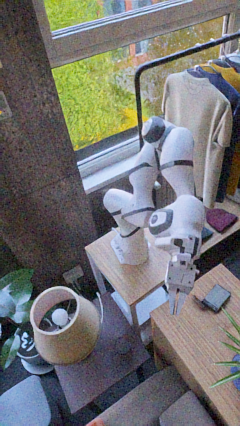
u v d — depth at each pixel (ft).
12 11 3.003
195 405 3.012
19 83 3.452
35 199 4.587
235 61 4.703
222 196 5.285
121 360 4.037
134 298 4.067
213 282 3.943
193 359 3.273
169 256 4.511
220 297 3.721
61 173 4.568
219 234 6.982
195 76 4.486
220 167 4.662
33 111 3.745
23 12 3.060
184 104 4.600
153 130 3.277
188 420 2.915
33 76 3.492
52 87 3.695
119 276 4.359
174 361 3.738
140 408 3.553
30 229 4.895
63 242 5.535
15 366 5.870
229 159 4.707
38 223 4.914
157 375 3.839
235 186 5.329
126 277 4.331
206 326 3.525
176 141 3.019
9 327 6.502
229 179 5.289
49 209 4.866
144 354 4.059
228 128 4.039
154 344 4.453
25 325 5.745
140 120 4.037
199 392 3.299
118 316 4.515
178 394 3.625
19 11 3.036
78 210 5.252
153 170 3.662
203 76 4.041
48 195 4.682
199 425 2.876
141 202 3.610
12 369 5.834
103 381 3.871
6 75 3.325
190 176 3.012
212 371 3.161
